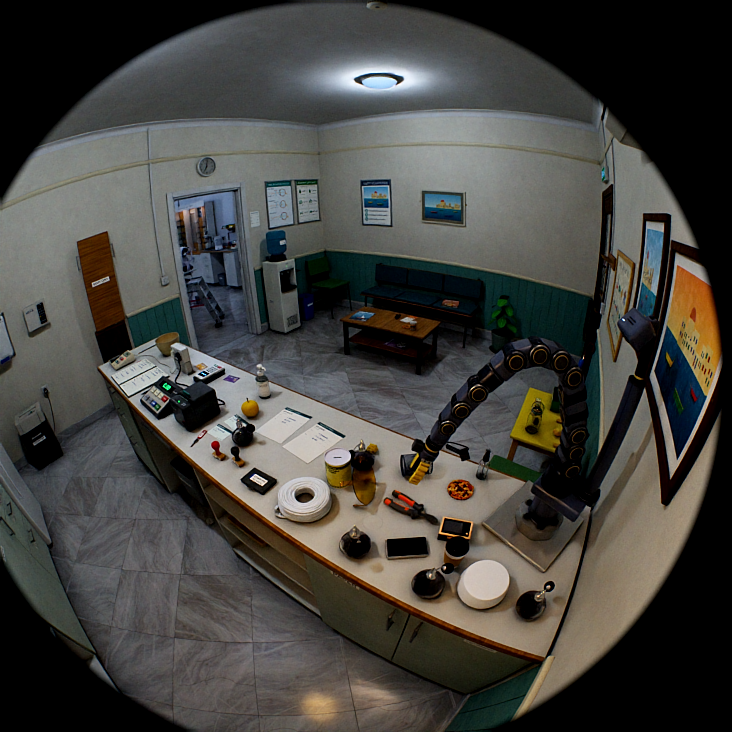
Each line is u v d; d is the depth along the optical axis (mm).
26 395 2344
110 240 2720
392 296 4458
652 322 489
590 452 1360
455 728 687
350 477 1158
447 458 1241
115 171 2433
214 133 3133
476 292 4040
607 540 637
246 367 3956
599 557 633
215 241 6929
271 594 1624
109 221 2628
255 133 3565
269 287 4504
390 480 1171
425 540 924
